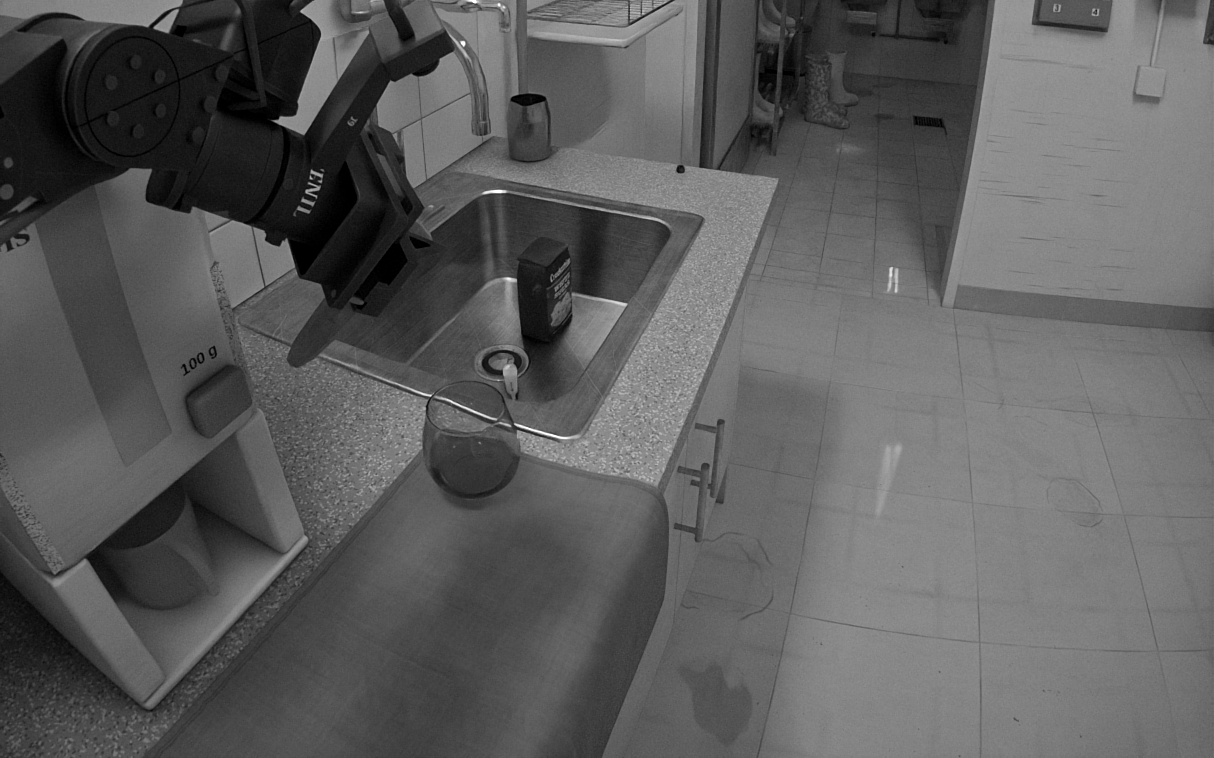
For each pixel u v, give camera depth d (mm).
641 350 789
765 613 1200
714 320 851
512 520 538
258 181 314
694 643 1133
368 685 369
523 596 461
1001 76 2066
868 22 4861
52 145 212
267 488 443
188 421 375
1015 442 1637
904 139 3930
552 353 1024
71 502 284
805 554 1346
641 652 549
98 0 601
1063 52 1987
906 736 904
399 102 1127
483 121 887
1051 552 1271
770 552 1356
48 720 266
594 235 1156
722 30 2678
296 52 340
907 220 2953
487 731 345
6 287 263
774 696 1013
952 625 1129
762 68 5213
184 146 264
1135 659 959
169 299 366
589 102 1965
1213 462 1435
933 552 1321
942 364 1992
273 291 842
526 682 385
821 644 1119
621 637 464
